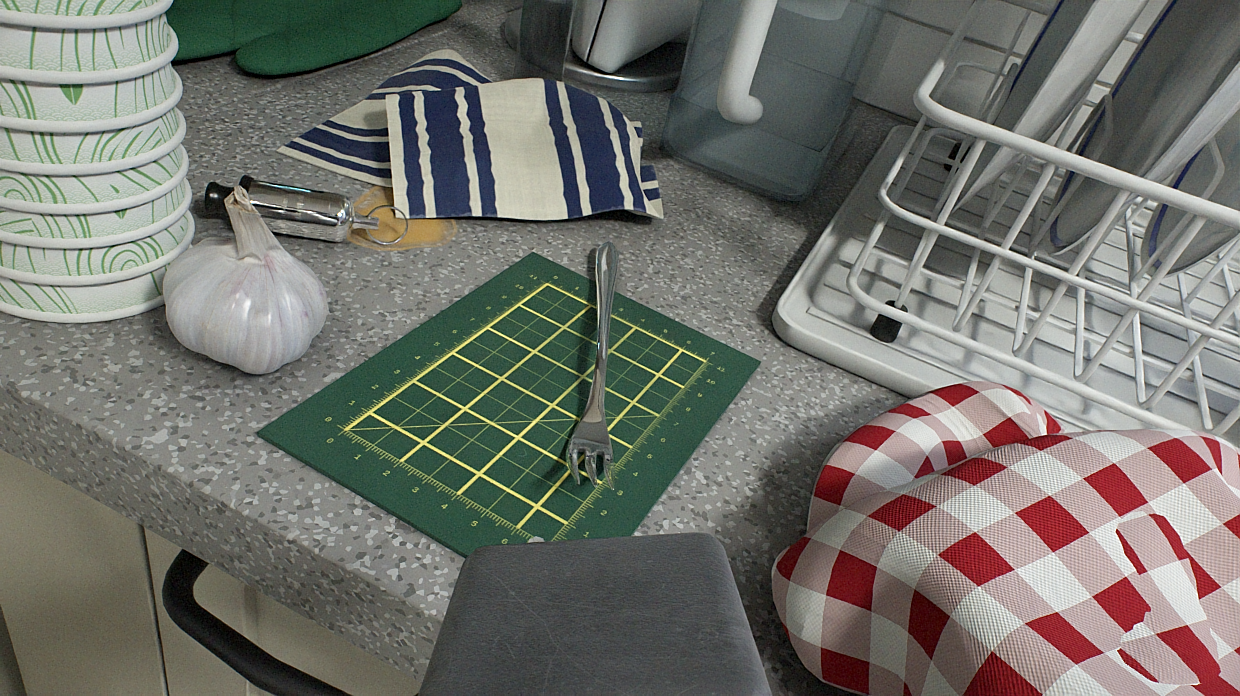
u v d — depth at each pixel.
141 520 0.323
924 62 0.739
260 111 0.514
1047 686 0.217
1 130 0.298
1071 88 0.422
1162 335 0.537
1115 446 0.286
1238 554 0.266
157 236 0.348
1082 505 0.266
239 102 0.517
